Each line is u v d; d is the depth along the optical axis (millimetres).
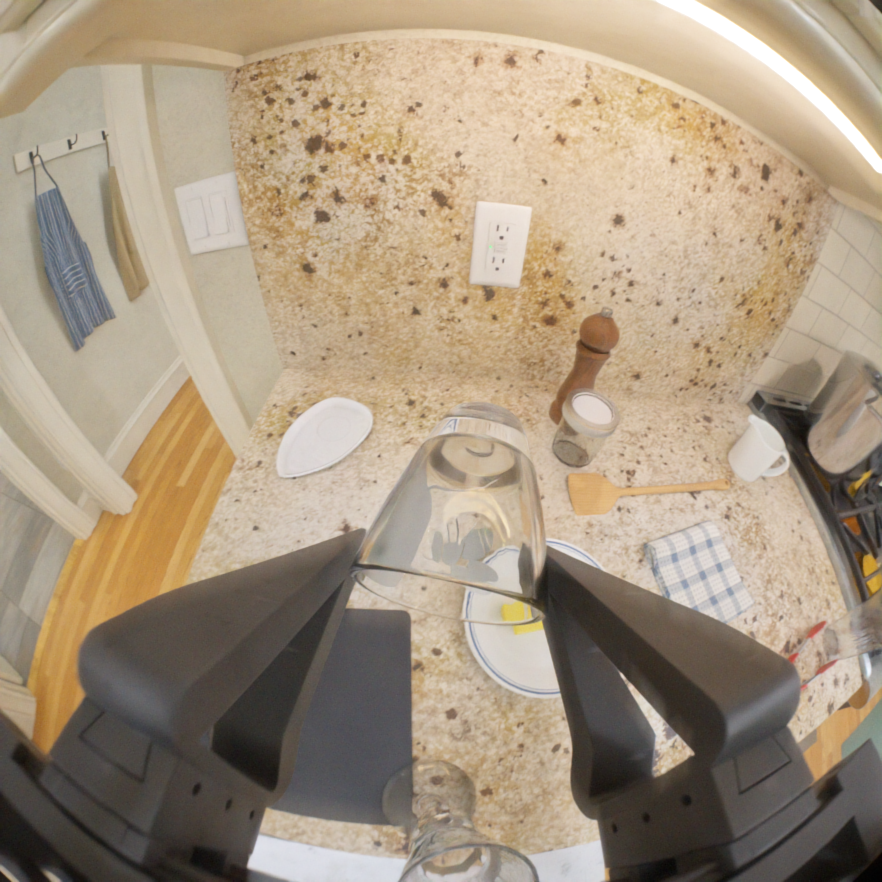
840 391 325
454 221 370
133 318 1413
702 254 349
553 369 533
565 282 419
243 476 400
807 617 242
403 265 418
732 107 180
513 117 267
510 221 360
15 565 883
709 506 382
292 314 475
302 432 450
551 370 535
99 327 1171
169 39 97
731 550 333
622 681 57
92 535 1143
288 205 350
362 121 276
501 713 235
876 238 192
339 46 202
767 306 379
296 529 356
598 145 276
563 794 174
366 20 169
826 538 312
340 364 547
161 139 260
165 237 358
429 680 257
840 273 285
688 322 435
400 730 221
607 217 342
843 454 319
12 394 621
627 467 430
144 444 1572
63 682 624
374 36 205
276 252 399
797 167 196
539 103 250
